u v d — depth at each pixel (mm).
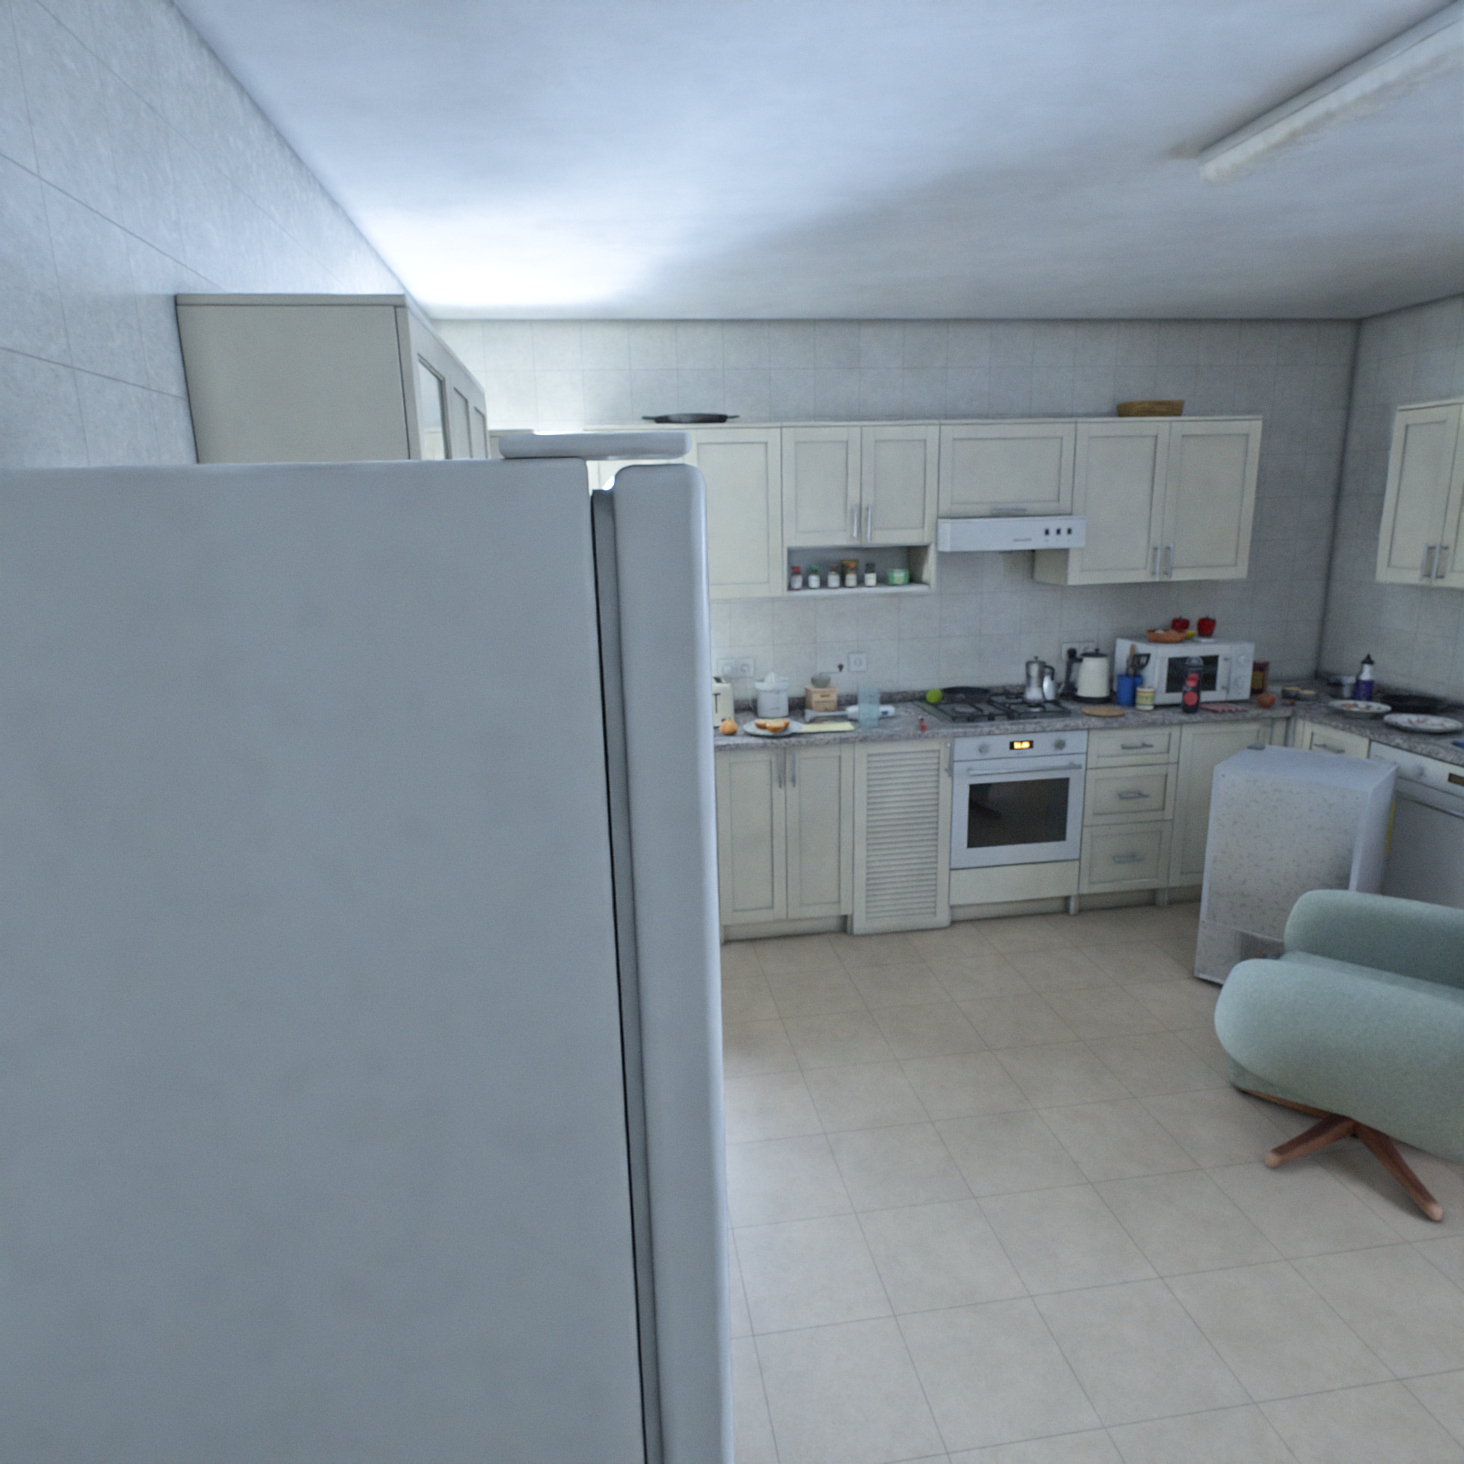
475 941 550
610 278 3255
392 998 550
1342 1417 1909
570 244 2828
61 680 487
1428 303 4043
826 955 3925
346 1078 558
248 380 1425
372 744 516
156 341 1325
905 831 4028
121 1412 586
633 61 1685
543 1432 634
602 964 564
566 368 3971
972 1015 3438
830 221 2668
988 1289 2242
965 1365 2046
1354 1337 2089
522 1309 610
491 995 559
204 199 1529
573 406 4008
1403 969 2795
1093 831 4147
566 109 1878
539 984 561
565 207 2483
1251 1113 2853
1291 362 4404
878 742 3913
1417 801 3473
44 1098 535
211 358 1412
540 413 3996
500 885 544
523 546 504
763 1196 2564
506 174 2230
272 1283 581
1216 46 1687
